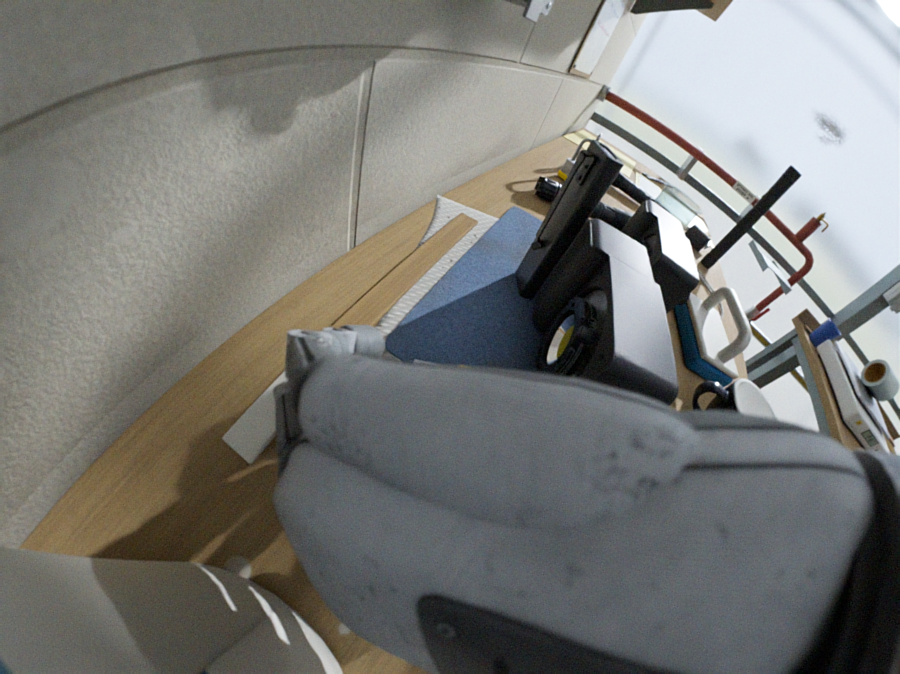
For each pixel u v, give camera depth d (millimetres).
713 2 374
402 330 220
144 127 77
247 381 170
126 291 108
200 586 72
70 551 82
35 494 83
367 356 54
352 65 143
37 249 61
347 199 227
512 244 321
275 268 203
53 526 83
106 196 78
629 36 653
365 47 139
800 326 803
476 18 189
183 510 120
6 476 66
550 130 621
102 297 97
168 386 162
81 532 90
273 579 119
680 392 281
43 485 88
